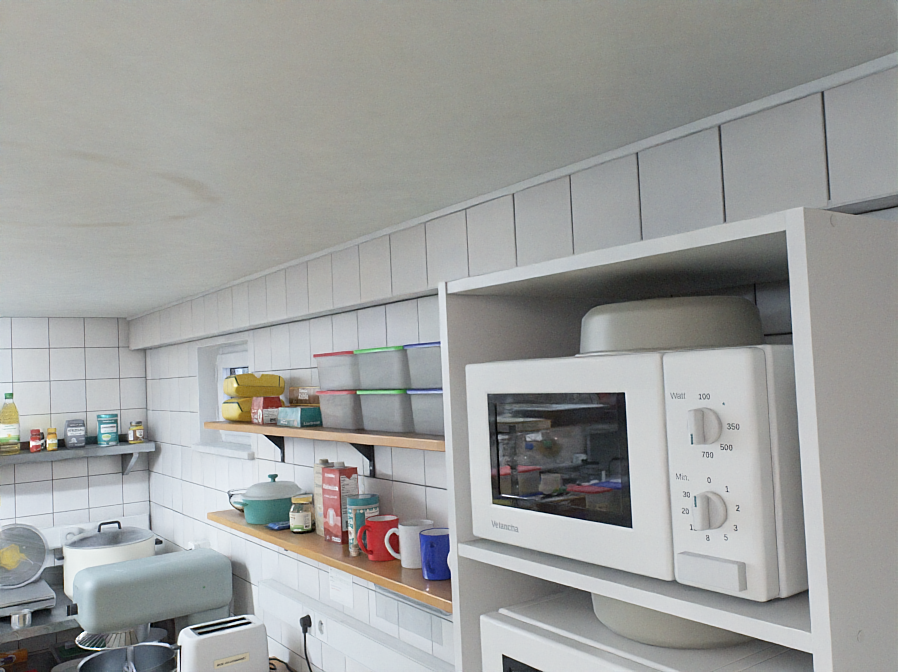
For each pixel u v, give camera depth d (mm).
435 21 801
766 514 734
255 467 2850
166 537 3797
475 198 1611
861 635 700
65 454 3568
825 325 698
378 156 1284
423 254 1789
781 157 1068
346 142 1200
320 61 889
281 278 2442
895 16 839
